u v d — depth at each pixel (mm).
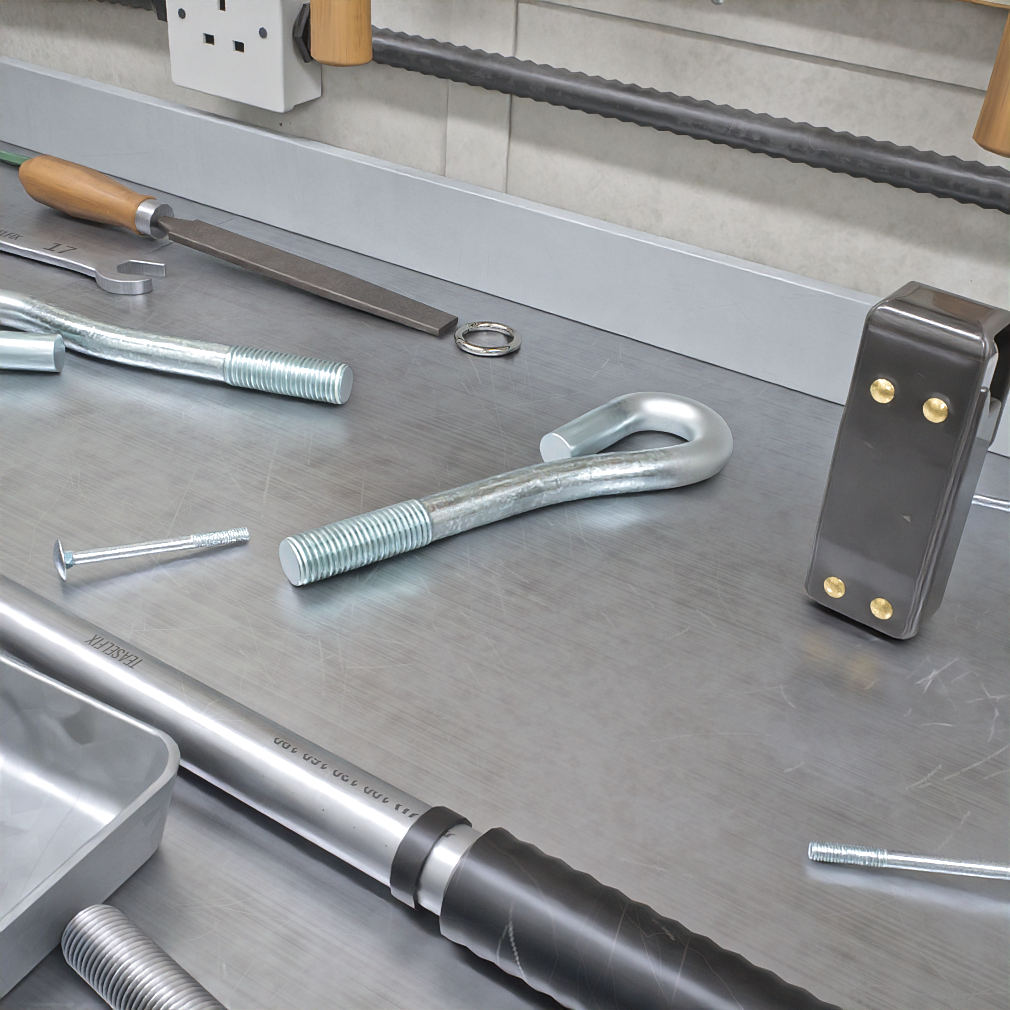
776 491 576
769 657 479
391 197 739
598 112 661
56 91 844
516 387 642
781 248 663
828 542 486
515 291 722
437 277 747
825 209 642
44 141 871
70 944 341
